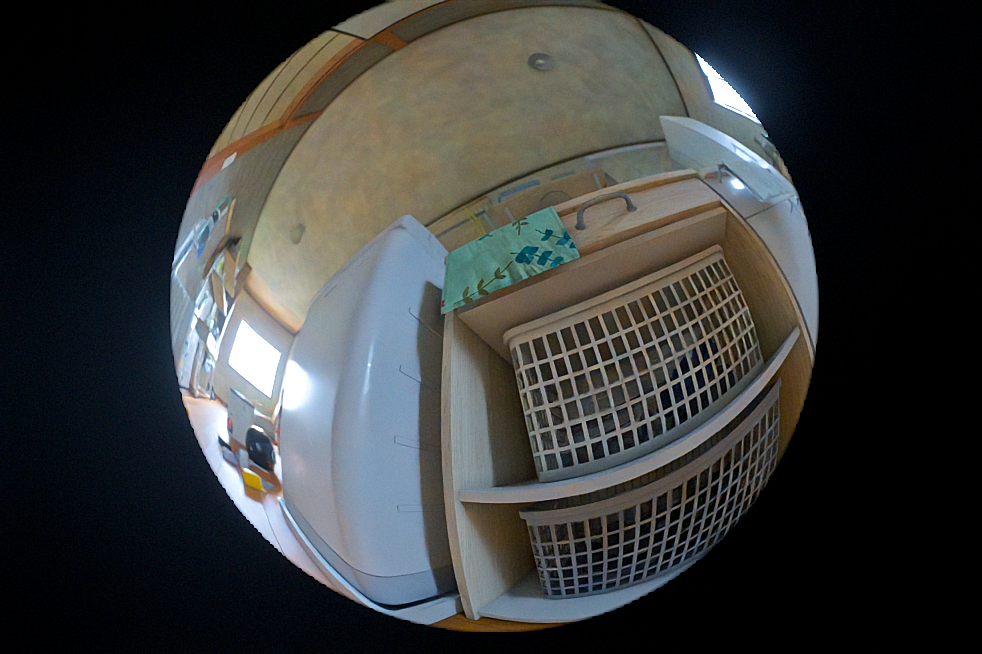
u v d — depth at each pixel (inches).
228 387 48.12
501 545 8.74
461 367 15.01
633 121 48.36
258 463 13.35
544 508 11.53
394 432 11.27
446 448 10.89
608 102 44.44
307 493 6.64
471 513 9.00
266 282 89.73
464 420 12.93
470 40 25.79
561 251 13.53
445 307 15.79
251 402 67.82
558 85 42.46
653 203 12.72
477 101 48.84
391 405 12.08
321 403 10.62
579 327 19.10
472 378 15.70
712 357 8.52
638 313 18.33
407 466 10.67
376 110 44.25
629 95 38.69
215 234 16.49
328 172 57.63
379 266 16.66
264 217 58.42
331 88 23.43
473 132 58.25
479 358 17.71
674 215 11.43
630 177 35.58
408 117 50.06
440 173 69.09
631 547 5.04
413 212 79.67
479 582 4.54
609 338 13.07
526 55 32.38
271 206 56.35
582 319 14.58
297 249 80.21
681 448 5.59
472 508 9.33
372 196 71.25
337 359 12.03
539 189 43.42
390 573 3.16
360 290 15.58
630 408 10.37
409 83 38.63
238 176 14.68
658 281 12.87
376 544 4.74
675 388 12.28
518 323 18.06
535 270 13.69
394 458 10.21
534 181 46.84
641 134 52.10
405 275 17.98
